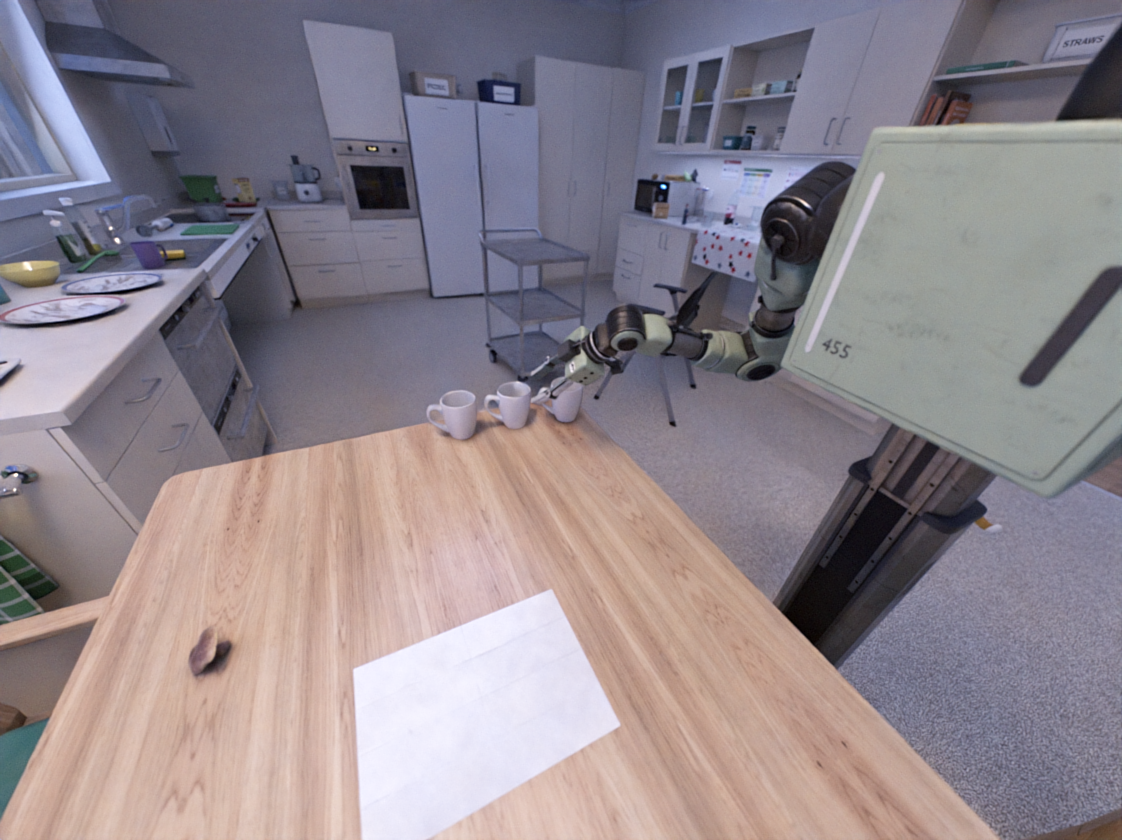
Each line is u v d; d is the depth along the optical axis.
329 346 3.220
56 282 1.421
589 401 2.660
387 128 3.455
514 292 2.918
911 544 0.634
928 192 0.374
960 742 1.144
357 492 0.814
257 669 0.534
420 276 4.199
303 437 2.209
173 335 1.343
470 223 4.046
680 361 3.252
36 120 2.078
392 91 3.344
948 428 0.399
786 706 0.522
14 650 0.970
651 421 2.486
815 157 2.888
